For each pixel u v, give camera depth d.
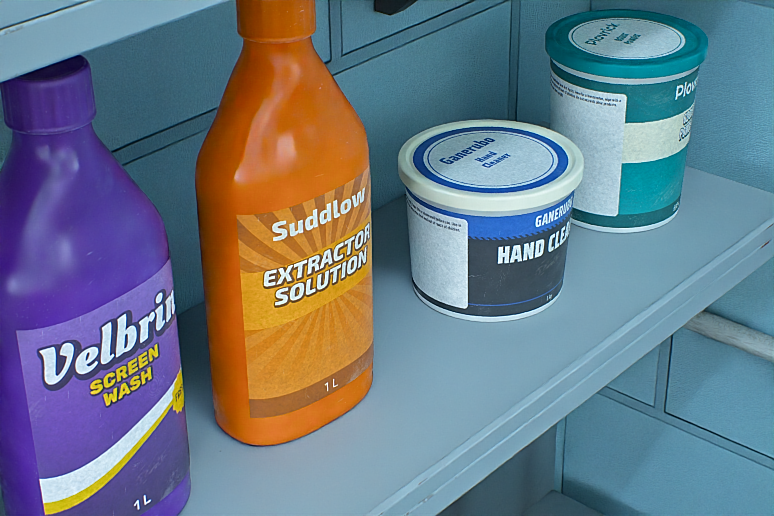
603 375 0.881
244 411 0.794
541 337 0.904
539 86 1.178
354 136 0.763
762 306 1.193
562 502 1.363
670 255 0.993
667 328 0.930
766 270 1.177
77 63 0.632
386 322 0.922
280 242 0.746
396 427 0.823
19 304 0.635
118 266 0.659
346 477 0.784
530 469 1.331
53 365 0.652
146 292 0.679
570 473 1.417
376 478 0.783
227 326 0.771
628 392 1.327
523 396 0.849
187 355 0.890
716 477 1.295
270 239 0.743
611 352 0.880
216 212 0.740
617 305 0.937
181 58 0.869
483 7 1.085
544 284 0.919
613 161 0.992
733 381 1.242
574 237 1.017
